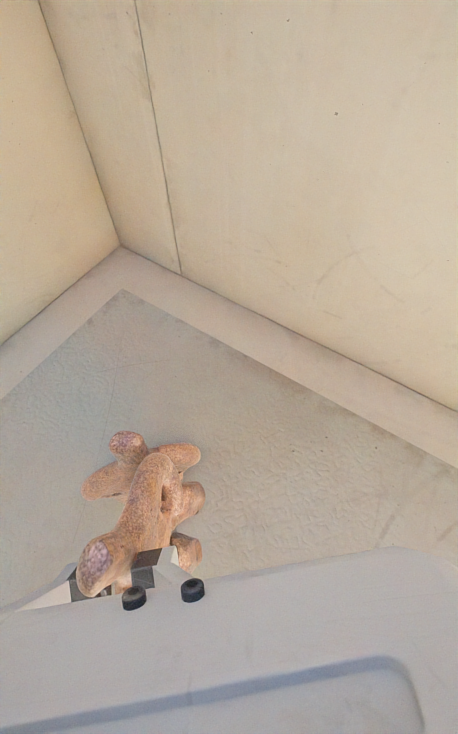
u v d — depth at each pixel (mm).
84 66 265
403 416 309
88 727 62
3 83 253
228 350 343
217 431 301
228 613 83
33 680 71
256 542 257
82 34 247
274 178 245
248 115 223
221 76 215
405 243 227
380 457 289
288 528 262
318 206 242
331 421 305
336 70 181
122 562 128
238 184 265
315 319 327
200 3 193
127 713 63
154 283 391
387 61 167
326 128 204
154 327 358
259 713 60
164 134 270
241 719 59
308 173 229
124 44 235
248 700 63
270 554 253
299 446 294
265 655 69
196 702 63
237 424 304
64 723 62
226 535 259
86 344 348
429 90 167
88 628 84
